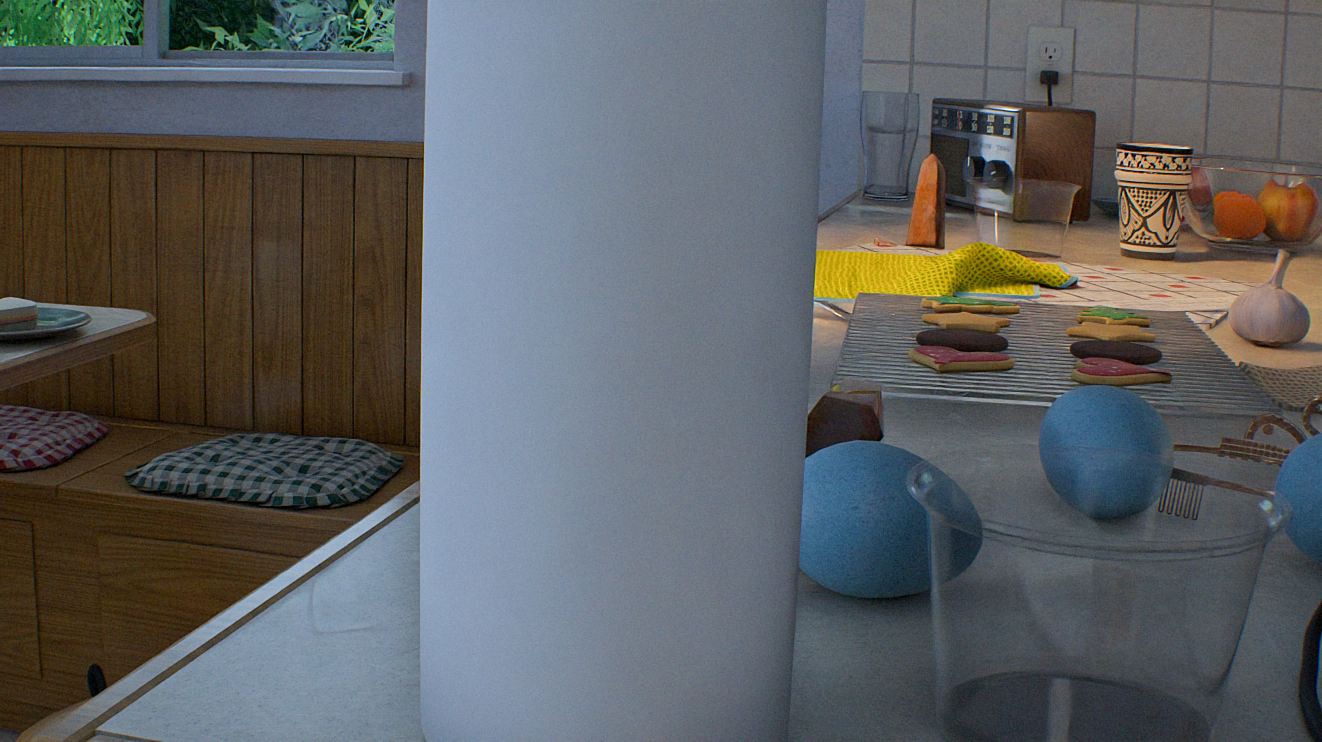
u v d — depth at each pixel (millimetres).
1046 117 2104
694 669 453
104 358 2917
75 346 2033
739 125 429
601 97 419
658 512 441
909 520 610
